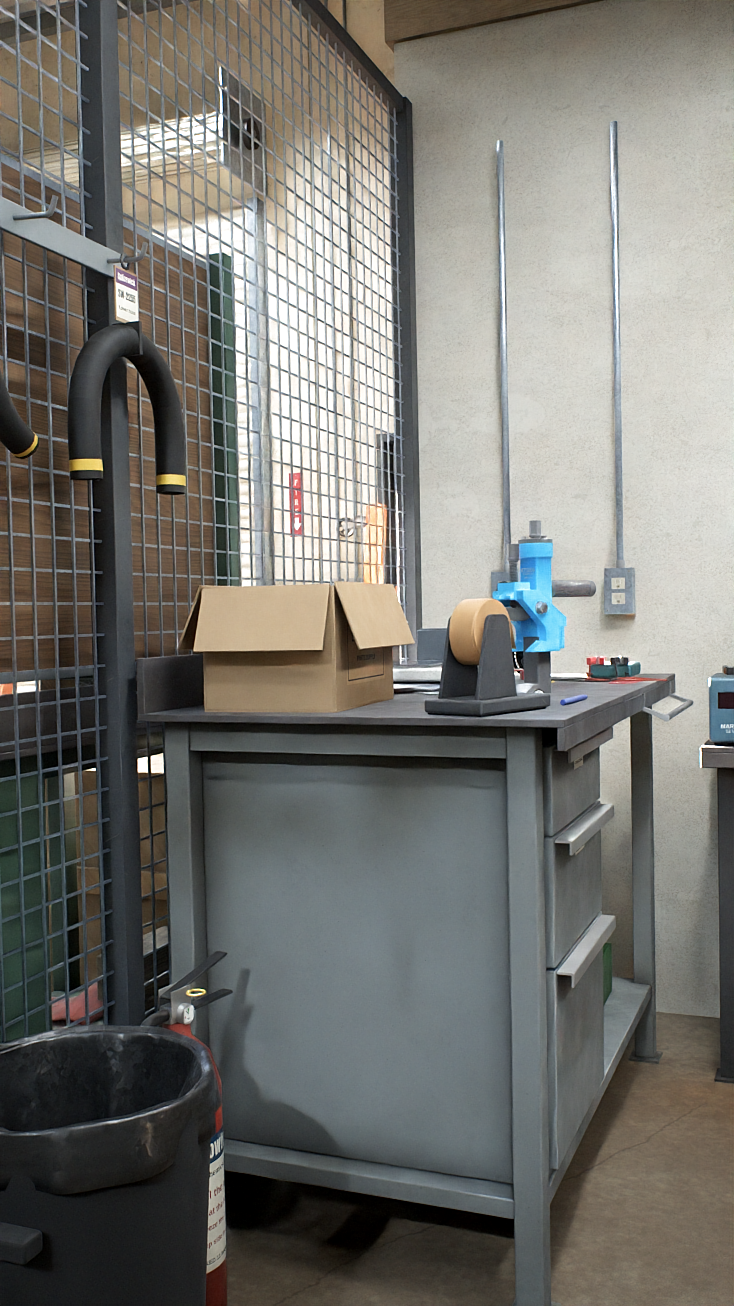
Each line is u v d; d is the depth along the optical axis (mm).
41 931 1953
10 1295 1311
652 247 3046
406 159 3225
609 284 3089
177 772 1945
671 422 3046
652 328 3054
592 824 1939
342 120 7285
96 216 1902
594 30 3078
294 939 1932
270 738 1886
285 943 1939
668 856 3091
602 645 3132
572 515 3148
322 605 1859
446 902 1835
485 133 3193
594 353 3110
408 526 3264
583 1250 1961
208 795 1980
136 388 2204
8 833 1878
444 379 3262
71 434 1752
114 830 1934
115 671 1922
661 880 3100
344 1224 2061
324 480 7422
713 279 2994
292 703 1900
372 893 1879
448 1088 1845
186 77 7665
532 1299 1759
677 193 3018
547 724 1686
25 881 1916
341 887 1898
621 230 3073
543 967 1760
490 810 1803
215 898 1983
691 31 2990
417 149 3264
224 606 1913
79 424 1746
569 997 1888
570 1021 1894
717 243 2988
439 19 3207
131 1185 1319
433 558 3294
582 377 3124
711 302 2998
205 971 1831
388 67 7164
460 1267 1918
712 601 3026
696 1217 2059
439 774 1831
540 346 3162
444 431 3268
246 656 1922
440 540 3284
